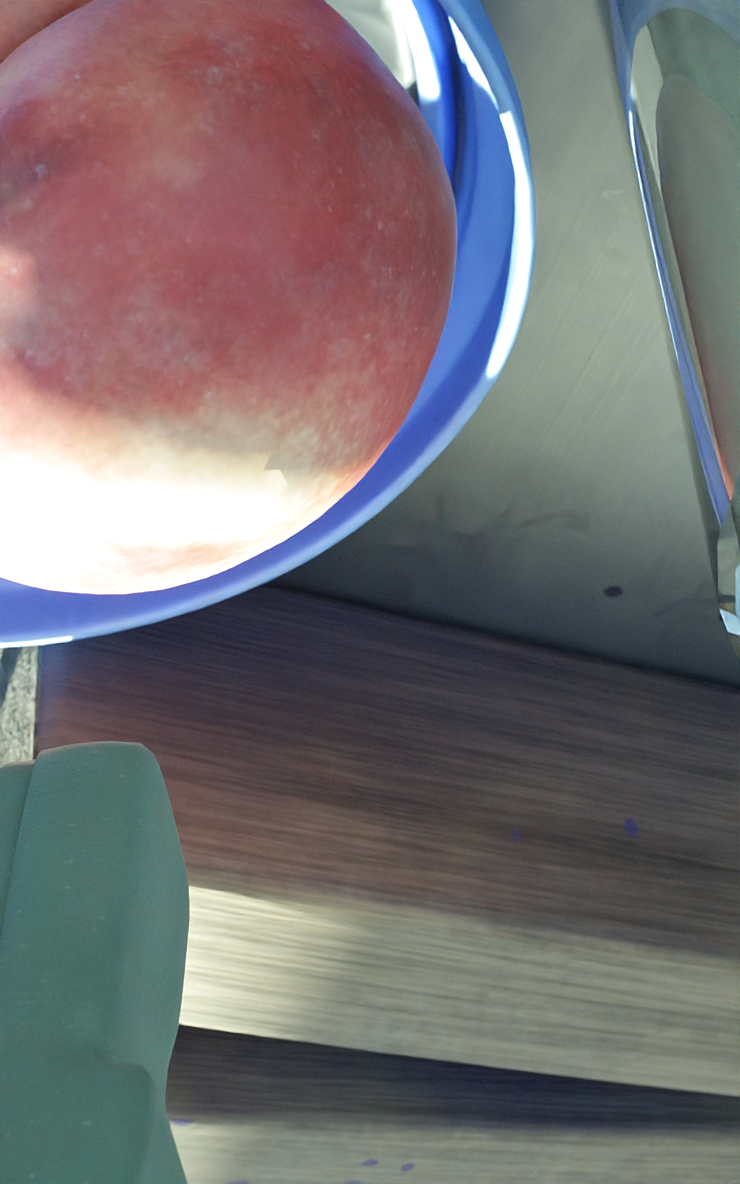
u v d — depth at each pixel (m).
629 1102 0.469
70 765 0.144
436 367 0.333
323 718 0.390
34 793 0.142
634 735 0.421
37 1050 0.119
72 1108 0.115
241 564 0.356
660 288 0.350
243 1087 0.447
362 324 0.239
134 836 0.139
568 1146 0.464
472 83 0.294
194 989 0.391
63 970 0.126
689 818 0.414
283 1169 0.465
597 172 0.329
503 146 0.297
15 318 0.226
